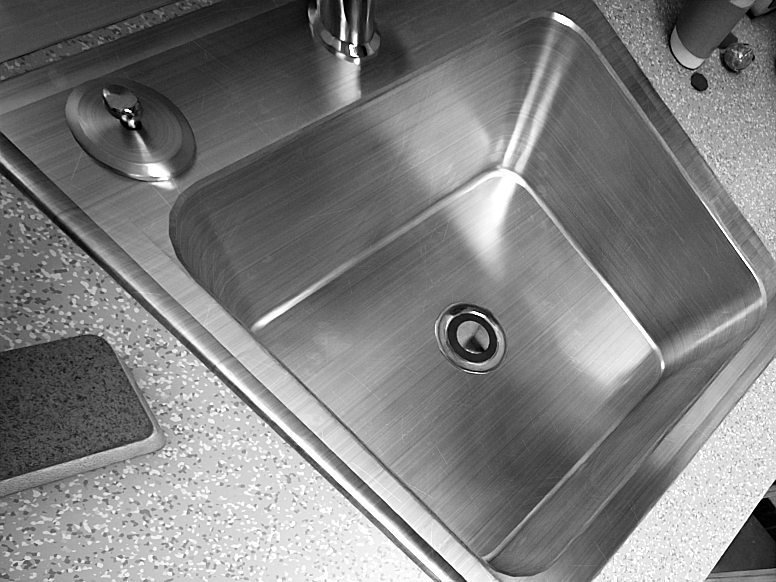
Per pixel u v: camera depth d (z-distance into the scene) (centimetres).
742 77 58.9
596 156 57.5
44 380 27.6
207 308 33.8
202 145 34.7
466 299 60.0
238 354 34.2
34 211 30.8
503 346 61.2
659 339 70.0
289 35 37.9
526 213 64.7
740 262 56.2
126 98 30.8
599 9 50.6
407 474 55.0
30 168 30.6
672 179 54.4
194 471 32.7
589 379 65.9
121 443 28.9
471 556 39.3
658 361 70.8
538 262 64.7
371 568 36.4
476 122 53.4
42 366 27.6
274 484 34.5
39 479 28.6
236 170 35.7
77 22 32.0
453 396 58.1
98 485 30.6
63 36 32.0
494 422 59.8
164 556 31.5
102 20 32.9
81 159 31.8
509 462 60.0
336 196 45.6
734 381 52.8
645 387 69.5
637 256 63.2
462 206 61.1
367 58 39.9
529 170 63.6
